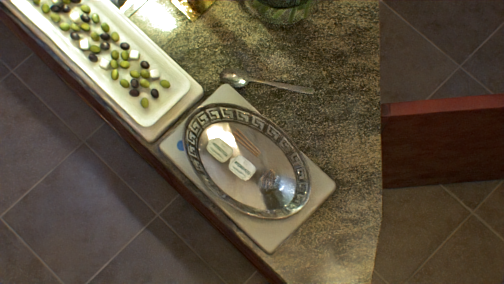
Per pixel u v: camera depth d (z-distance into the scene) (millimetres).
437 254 2363
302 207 1418
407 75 2517
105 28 1553
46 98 2517
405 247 2370
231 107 1480
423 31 2557
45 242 2393
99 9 1578
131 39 1560
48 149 2472
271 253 1457
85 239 2393
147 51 1549
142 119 1508
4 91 2526
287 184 1480
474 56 2530
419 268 2353
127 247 2384
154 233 2394
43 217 2414
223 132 1510
